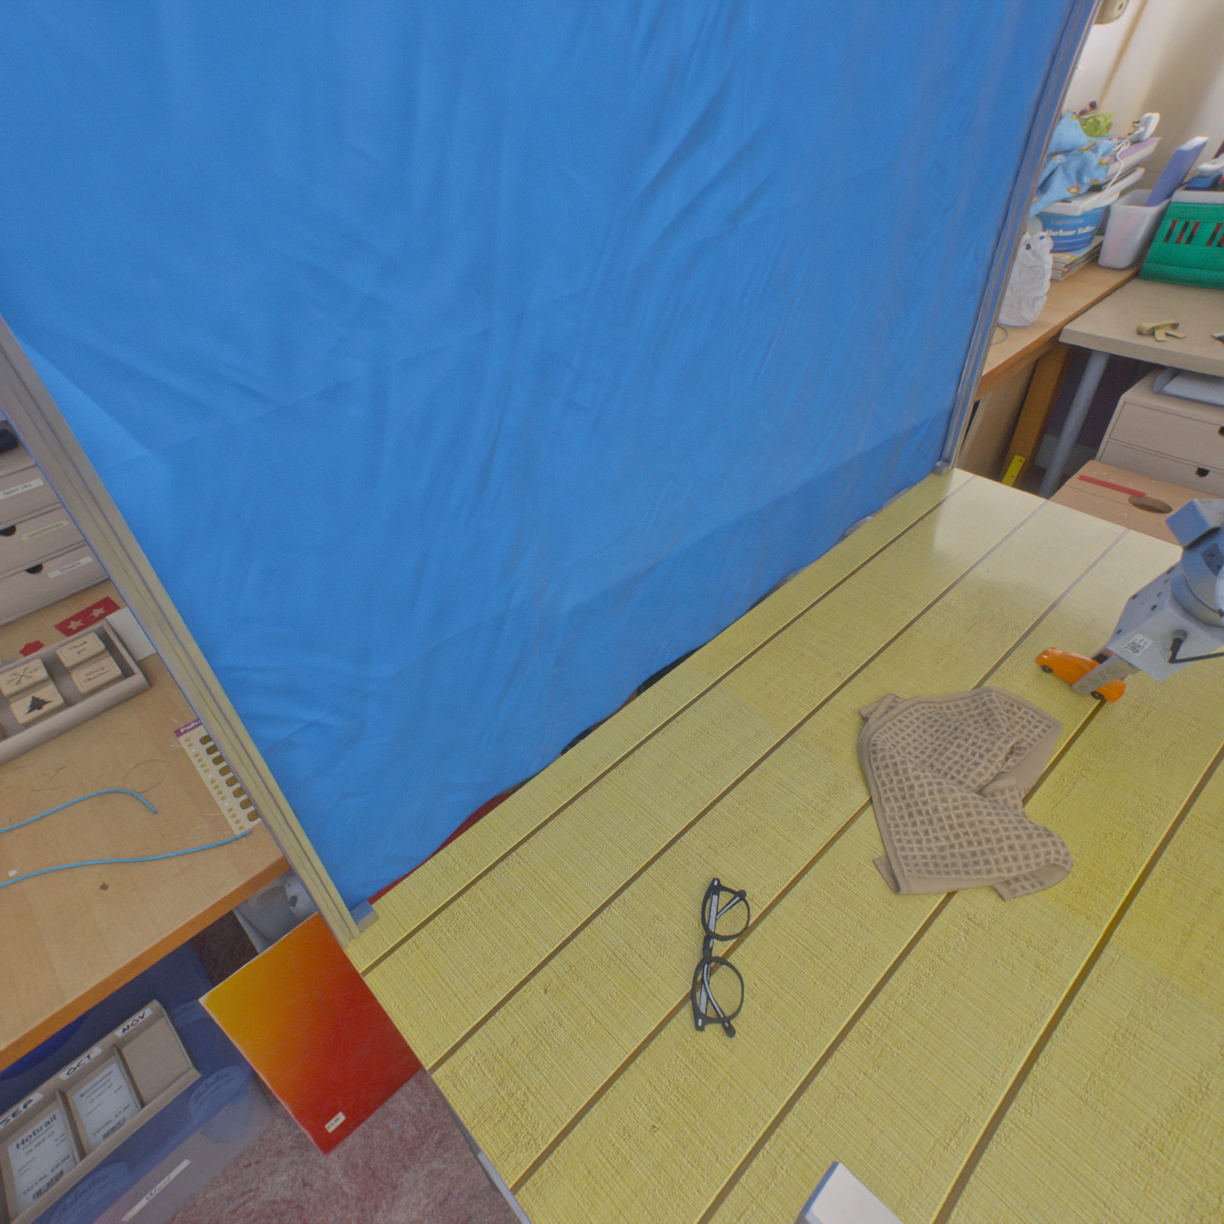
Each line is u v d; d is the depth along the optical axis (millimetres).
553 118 537
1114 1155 605
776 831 817
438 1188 1314
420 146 480
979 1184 593
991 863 752
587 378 665
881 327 977
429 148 484
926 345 1080
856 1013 682
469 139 502
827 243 819
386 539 599
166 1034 1292
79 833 982
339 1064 1325
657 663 989
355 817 722
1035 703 924
